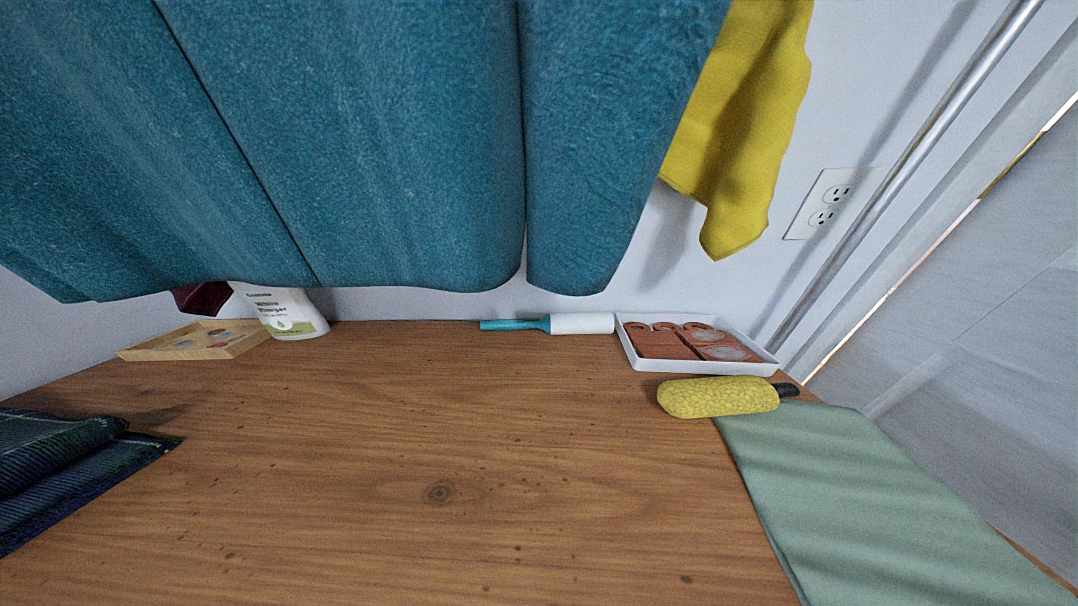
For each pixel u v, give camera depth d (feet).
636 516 0.627
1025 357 0.998
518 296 1.572
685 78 0.403
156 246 0.824
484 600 0.505
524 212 0.744
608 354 1.255
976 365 1.133
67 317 1.269
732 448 0.779
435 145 0.523
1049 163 0.961
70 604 0.517
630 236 0.586
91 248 0.727
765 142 0.766
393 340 1.440
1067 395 0.934
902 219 1.194
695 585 0.515
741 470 0.718
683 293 1.495
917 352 1.294
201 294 1.378
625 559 0.555
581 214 0.564
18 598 0.527
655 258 1.377
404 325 1.606
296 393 1.066
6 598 0.527
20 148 0.631
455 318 1.706
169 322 1.616
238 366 1.255
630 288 1.495
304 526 0.629
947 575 0.504
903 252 1.242
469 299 1.607
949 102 0.828
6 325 1.124
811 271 1.371
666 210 1.229
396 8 0.420
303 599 0.513
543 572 0.540
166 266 0.847
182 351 1.281
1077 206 0.907
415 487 0.706
